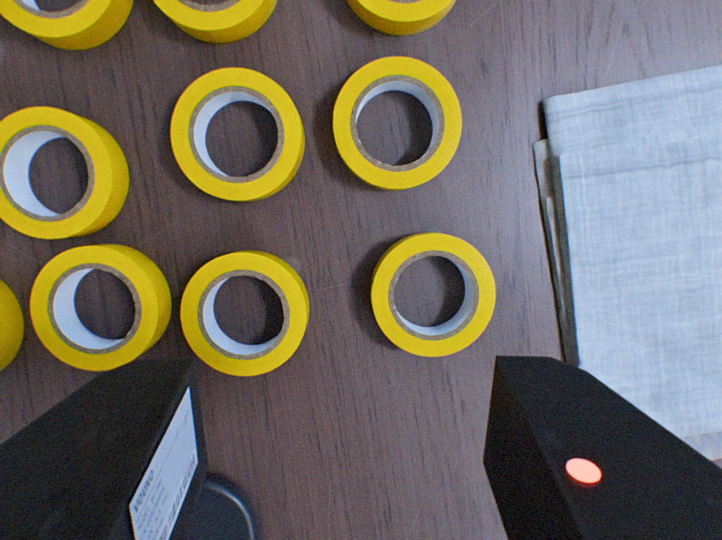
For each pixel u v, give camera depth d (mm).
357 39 261
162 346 275
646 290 270
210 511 273
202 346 256
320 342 277
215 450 282
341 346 278
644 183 264
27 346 273
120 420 81
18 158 253
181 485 89
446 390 282
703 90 265
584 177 262
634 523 65
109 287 271
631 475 72
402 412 283
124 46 259
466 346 280
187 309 254
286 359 258
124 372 93
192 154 247
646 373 275
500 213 273
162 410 83
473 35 263
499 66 265
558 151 262
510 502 91
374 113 265
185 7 239
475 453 286
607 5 263
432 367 280
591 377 94
